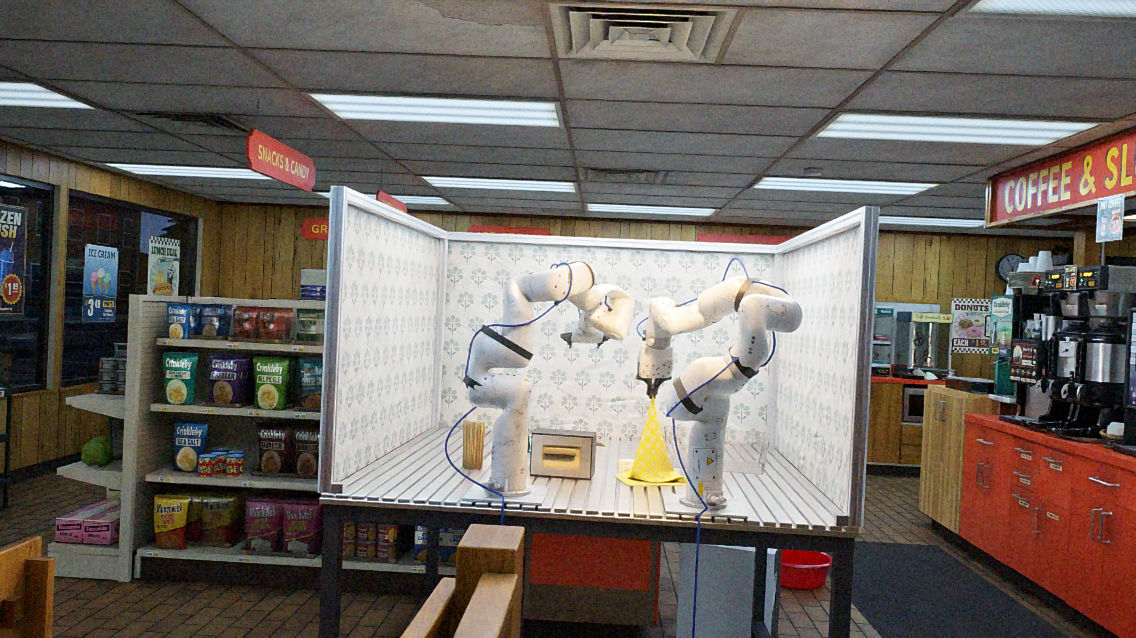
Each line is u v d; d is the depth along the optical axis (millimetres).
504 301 2306
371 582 4099
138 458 4188
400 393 2957
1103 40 2755
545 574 3572
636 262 3418
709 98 3735
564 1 2625
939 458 5705
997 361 5221
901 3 2526
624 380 3425
